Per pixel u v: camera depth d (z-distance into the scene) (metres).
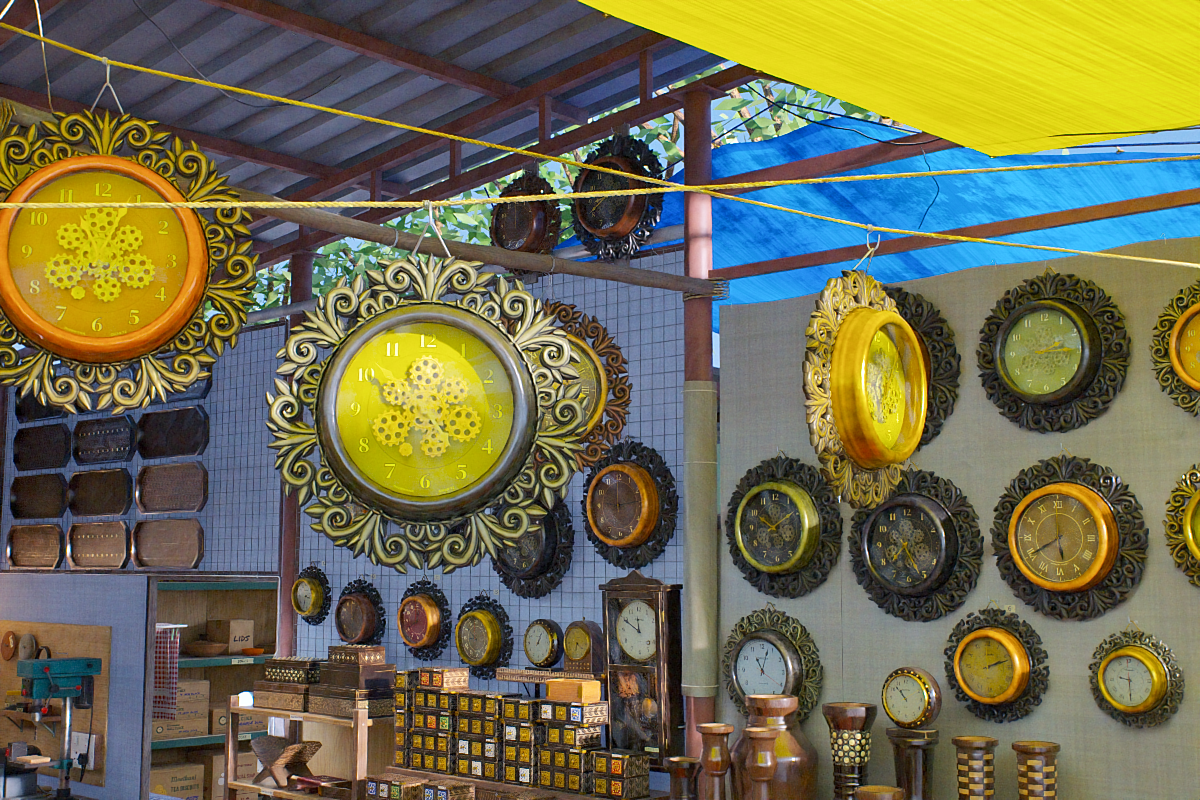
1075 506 3.557
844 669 4.043
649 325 4.675
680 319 4.589
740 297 5.674
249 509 6.122
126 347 2.225
